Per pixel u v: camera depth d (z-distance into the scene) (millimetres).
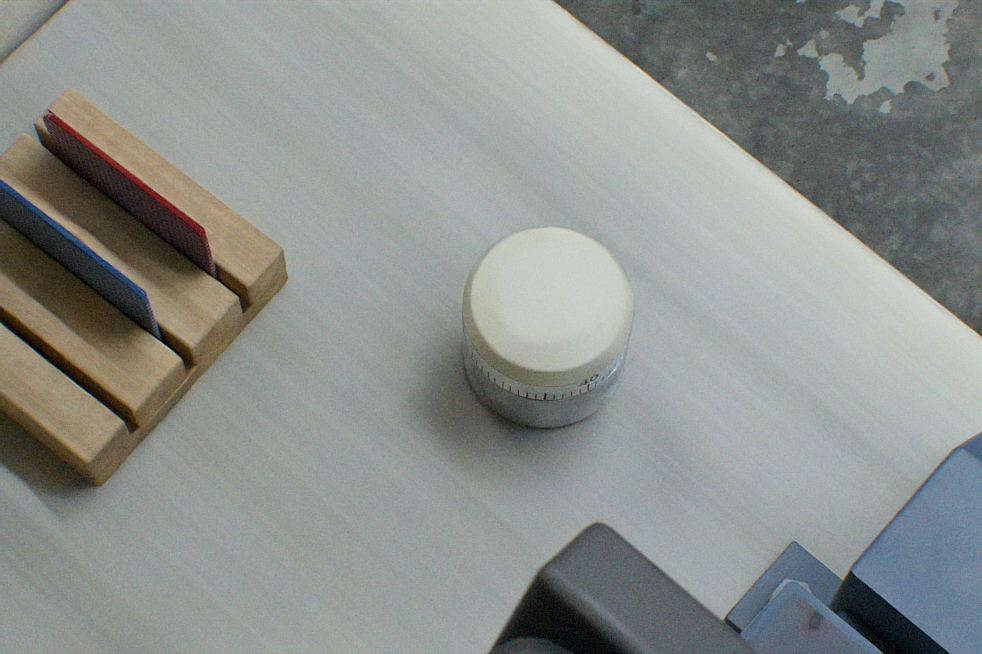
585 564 383
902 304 937
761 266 943
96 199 916
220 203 916
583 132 963
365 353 929
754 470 913
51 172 920
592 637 378
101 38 976
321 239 945
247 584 896
